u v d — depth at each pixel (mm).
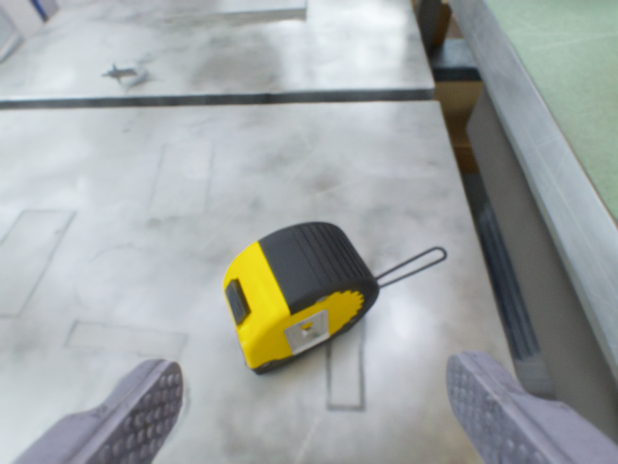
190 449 174
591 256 168
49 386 197
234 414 183
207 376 195
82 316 221
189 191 280
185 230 257
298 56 396
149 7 503
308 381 190
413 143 298
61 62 421
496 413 73
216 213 265
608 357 184
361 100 363
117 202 278
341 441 173
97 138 328
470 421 85
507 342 196
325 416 180
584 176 174
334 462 168
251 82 370
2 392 196
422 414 177
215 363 199
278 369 195
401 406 180
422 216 252
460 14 348
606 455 56
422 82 351
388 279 224
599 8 277
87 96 375
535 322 343
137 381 84
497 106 313
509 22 272
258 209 265
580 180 176
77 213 273
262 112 337
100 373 199
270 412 182
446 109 1115
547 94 216
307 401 184
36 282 238
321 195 269
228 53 410
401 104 332
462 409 89
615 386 245
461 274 223
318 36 421
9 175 305
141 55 419
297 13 458
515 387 76
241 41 425
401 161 286
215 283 229
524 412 68
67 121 348
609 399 250
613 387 246
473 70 810
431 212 253
